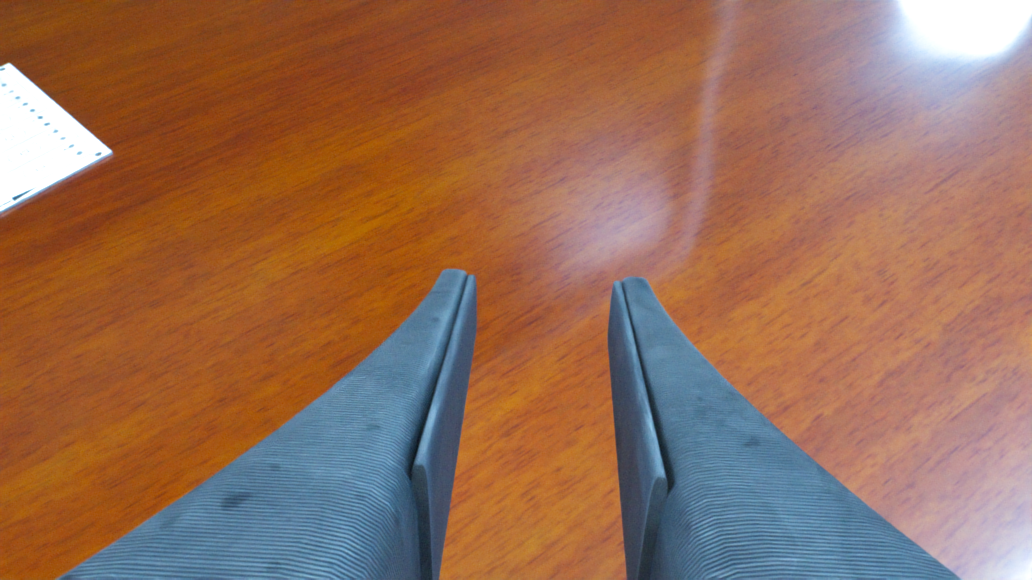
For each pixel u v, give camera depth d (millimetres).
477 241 297
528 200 312
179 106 367
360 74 378
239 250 300
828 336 260
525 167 325
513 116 350
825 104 346
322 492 53
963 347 254
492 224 303
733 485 56
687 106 349
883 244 287
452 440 76
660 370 73
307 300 281
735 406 66
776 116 341
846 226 294
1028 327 259
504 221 304
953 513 217
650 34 391
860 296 271
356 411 64
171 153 343
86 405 254
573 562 212
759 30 389
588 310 272
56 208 321
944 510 217
